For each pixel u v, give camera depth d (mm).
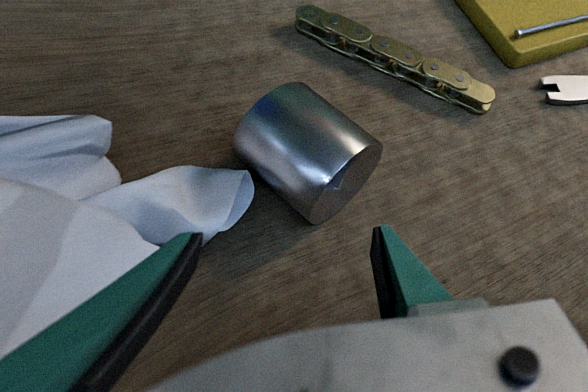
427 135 233
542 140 257
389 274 114
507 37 287
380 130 226
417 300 97
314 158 162
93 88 194
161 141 184
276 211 180
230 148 192
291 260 169
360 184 196
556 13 354
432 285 105
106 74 199
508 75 287
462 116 250
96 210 134
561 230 220
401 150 222
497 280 191
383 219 194
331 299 164
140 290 93
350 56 251
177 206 149
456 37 297
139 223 147
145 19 225
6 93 188
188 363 144
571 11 364
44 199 129
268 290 159
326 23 245
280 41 245
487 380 61
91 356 85
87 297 130
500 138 248
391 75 252
